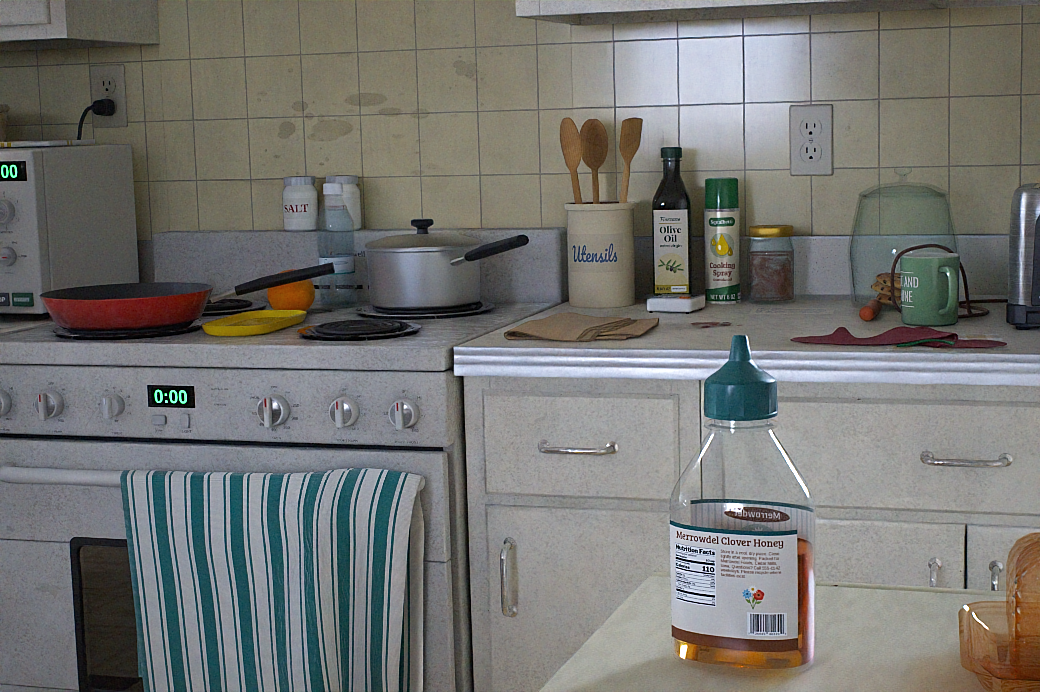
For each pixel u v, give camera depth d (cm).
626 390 232.4
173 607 244.5
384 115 300.8
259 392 242.7
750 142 282.3
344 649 237.6
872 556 224.1
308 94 304.6
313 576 234.1
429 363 234.0
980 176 272.2
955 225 274.3
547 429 235.2
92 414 251.3
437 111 297.8
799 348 224.2
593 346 232.0
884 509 223.4
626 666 79.6
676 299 266.6
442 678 238.5
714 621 77.7
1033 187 236.5
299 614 235.9
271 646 239.1
